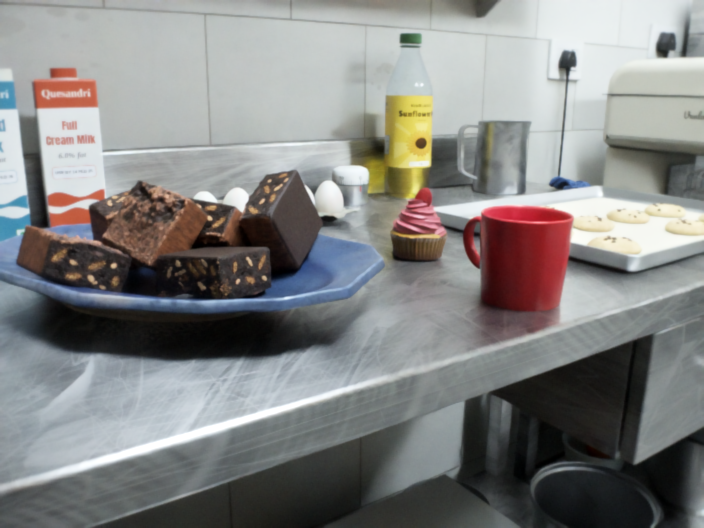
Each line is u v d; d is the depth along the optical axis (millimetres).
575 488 1203
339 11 1077
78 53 868
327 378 420
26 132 855
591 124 1519
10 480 305
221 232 547
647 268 678
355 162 1133
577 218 875
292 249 566
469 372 466
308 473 1276
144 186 556
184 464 351
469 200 1109
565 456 1666
